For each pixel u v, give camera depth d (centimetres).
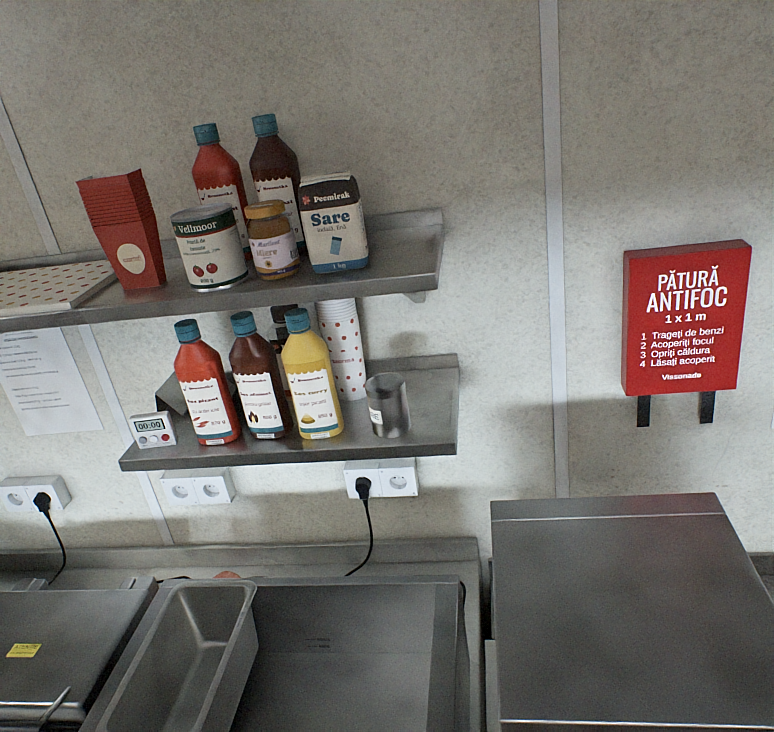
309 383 108.8
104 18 109.1
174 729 113.5
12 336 142.0
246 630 119.2
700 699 68.5
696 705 68.0
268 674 125.8
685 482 137.6
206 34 108.2
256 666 128.0
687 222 112.5
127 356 140.8
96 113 116.8
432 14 102.6
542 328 125.3
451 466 143.5
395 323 128.8
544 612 81.7
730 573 82.7
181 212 103.5
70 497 162.8
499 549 92.8
